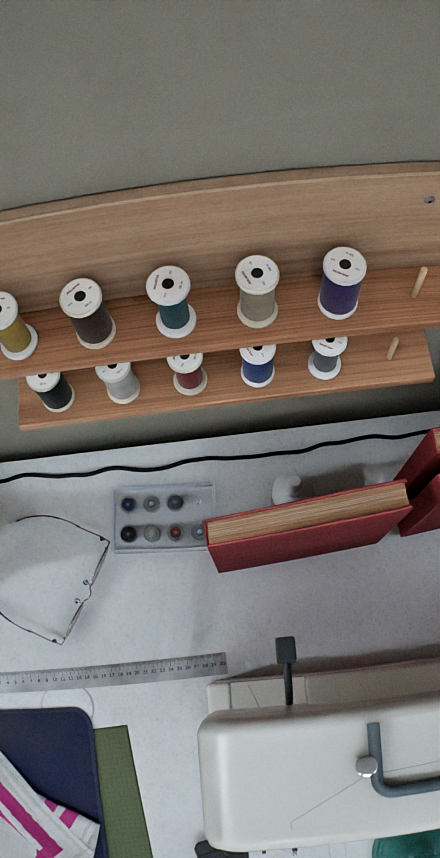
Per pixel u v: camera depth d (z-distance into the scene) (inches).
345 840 18.91
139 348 20.77
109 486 34.75
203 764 20.45
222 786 19.72
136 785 30.53
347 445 34.59
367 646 31.79
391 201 17.68
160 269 18.98
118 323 21.05
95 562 33.72
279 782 19.49
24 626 33.01
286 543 27.73
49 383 23.37
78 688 31.99
